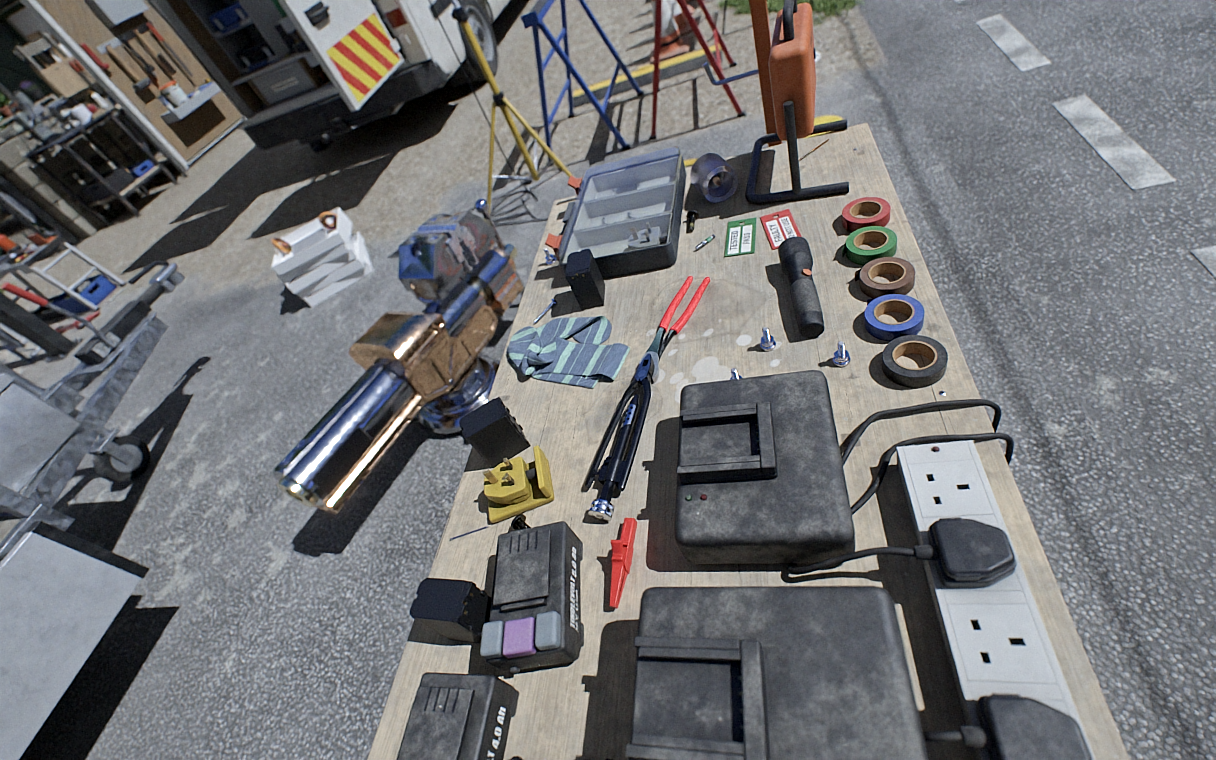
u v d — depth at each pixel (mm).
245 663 1610
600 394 732
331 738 1374
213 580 1880
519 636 481
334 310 2908
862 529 507
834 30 3135
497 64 4853
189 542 2054
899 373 581
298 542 1865
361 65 3411
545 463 662
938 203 1916
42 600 1369
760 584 505
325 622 1612
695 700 376
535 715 495
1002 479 495
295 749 1387
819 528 459
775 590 414
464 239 1862
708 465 508
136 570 1558
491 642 486
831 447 504
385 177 4042
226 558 1931
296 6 2979
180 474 2372
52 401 2155
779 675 375
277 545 1889
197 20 4226
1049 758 330
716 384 597
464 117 4361
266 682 1544
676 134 2934
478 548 635
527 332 857
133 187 5825
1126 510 1132
